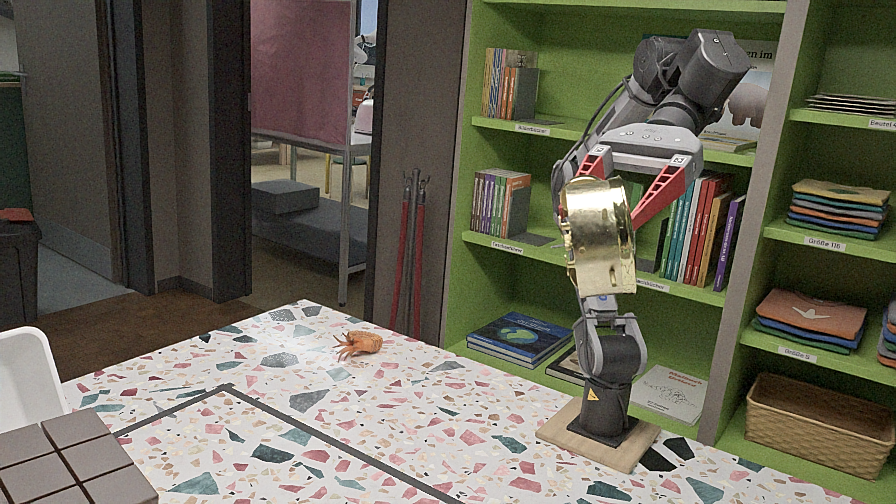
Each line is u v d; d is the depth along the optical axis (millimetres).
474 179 2132
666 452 1012
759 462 1733
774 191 1649
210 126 3361
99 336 3137
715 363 1727
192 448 931
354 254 3864
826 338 1648
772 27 1893
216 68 3276
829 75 1839
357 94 9560
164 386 1083
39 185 4151
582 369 1004
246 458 918
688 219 1792
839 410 1886
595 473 947
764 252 1741
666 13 1843
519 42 2178
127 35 3287
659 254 1893
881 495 1636
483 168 2171
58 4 3582
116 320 3318
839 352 1641
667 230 1819
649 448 1019
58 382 805
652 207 689
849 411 1876
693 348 2198
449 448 978
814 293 1964
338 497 855
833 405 1893
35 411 806
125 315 3382
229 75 3345
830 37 1820
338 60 3326
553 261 1989
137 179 3479
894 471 1741
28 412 807
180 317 3410
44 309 3375
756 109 1914
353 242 4088
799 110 1555
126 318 3349
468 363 1246
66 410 805
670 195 705
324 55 3392
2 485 590
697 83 766
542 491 899
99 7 3366
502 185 2079
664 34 2059
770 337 1718
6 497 586
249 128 3518
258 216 4490
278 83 3622
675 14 1853
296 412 1039
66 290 3630
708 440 1777
